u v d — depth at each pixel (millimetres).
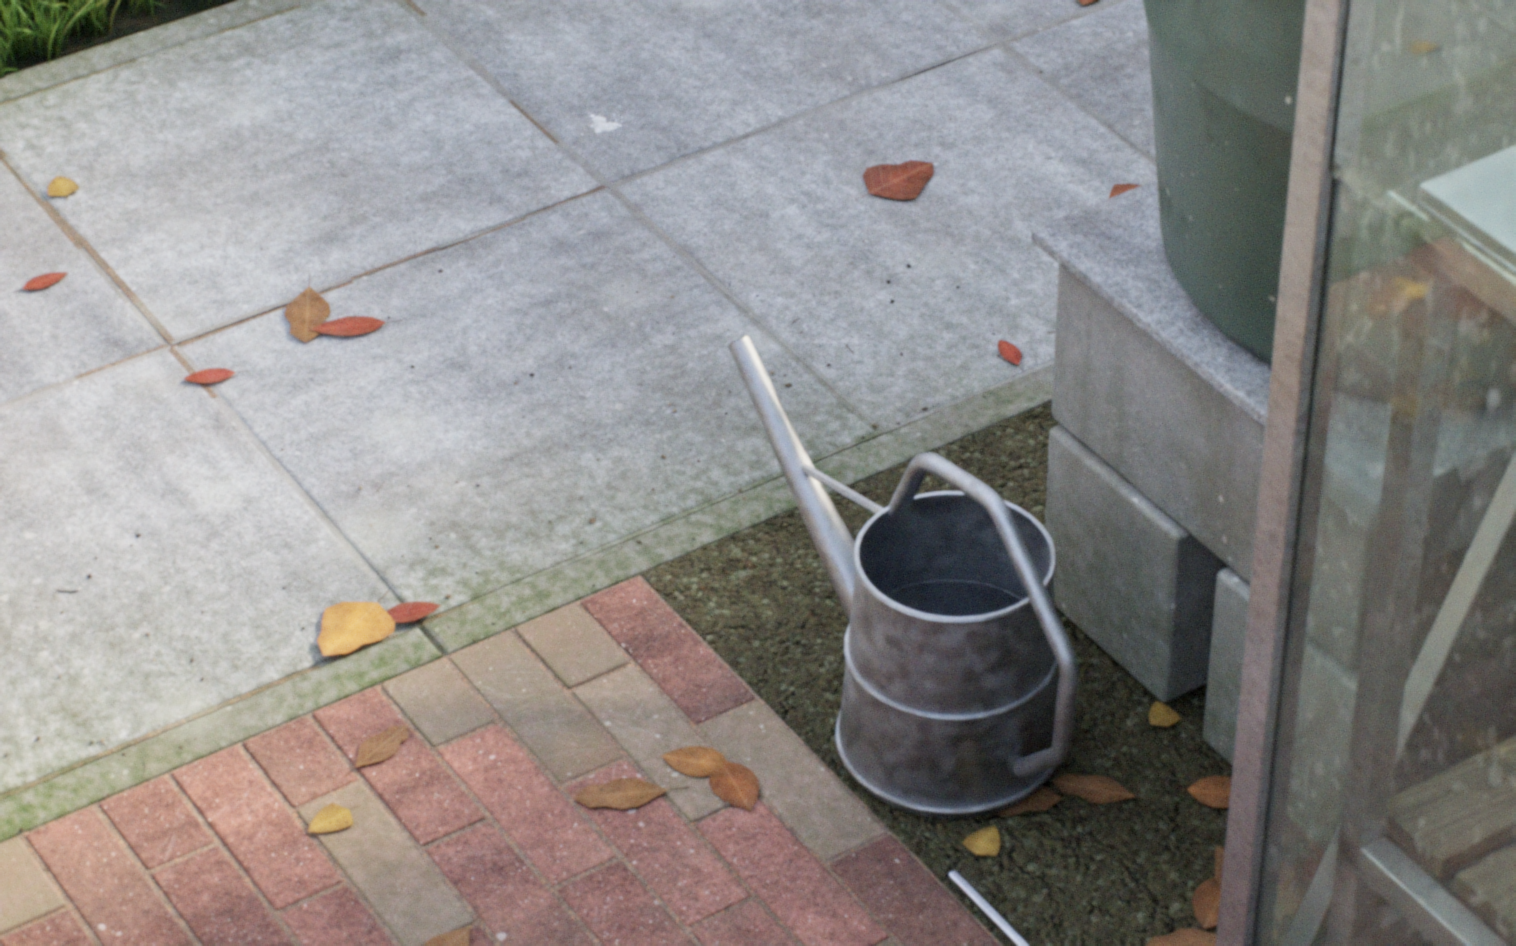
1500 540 2570
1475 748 3038
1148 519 3074
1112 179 3806
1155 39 2807
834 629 3250
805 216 3757
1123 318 3007
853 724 3065
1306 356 2359
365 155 3851
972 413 3493
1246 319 2852
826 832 3047
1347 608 2874
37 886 3003
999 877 3005
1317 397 2388
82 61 4000
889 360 3562
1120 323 3013
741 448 3455
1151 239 3019
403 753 3126
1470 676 2975
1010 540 2911
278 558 3333
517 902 2986
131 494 3407
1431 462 2421
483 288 3661
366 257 3704
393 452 3455
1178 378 2967
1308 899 2708
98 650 3235
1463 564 2594
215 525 3370
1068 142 3861
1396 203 2689
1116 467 3099
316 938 2956
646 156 3845
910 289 3655
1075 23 4047
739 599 3283
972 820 3058
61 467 3440
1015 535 2911
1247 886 2653
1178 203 2875
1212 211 2819
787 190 3794
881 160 3837
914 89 3944
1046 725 3054
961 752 3014
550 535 3356
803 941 2948
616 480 3419
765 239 3725
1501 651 2981
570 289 3659
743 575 3310
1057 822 3056
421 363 3564
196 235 3737
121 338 3599
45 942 2954
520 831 3051
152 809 3075
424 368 3558
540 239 3728
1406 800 2638
